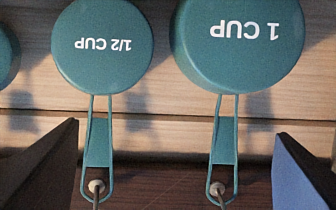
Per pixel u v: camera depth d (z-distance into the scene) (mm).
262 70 384
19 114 435
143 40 382
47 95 433
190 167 444
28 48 423
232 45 381
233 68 381
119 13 380
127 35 381
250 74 383
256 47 383
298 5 385
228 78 381
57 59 376
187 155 456
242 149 460
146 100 442
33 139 440
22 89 430
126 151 451
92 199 420
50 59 426
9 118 434
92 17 378
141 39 382
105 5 379
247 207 455
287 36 385
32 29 419
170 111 446
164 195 445
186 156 457
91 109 411
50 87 432
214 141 425
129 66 382
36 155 120
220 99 420
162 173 440
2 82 379
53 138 131
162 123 448
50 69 428
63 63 377
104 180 437
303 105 456
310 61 447
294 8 385
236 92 385
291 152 134
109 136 416
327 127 462
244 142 459
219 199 429
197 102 446
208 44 379
